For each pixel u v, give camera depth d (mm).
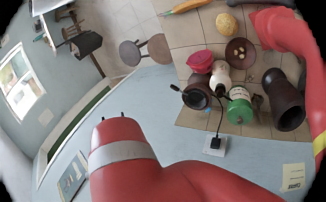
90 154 78
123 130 110
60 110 1343
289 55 113
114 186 51
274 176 136
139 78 1122
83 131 730
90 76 1796
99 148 76
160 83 844
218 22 199
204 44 296
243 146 276
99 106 971
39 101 966
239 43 218
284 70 159
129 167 65
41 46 768
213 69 298
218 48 280
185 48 343
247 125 316
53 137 1140
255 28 152
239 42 215
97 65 1871
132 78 1220
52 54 1017
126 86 1083
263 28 109
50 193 295
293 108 123
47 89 1081
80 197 293
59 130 1250
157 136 462
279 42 86
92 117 851
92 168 65
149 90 817
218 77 242
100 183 53
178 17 263
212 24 230
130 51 901
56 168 484
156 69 1158
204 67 283
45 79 1016
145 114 610
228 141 319
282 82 140
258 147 241
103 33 1237
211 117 422
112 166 63
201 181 58
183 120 469
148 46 808
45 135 1068
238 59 258
